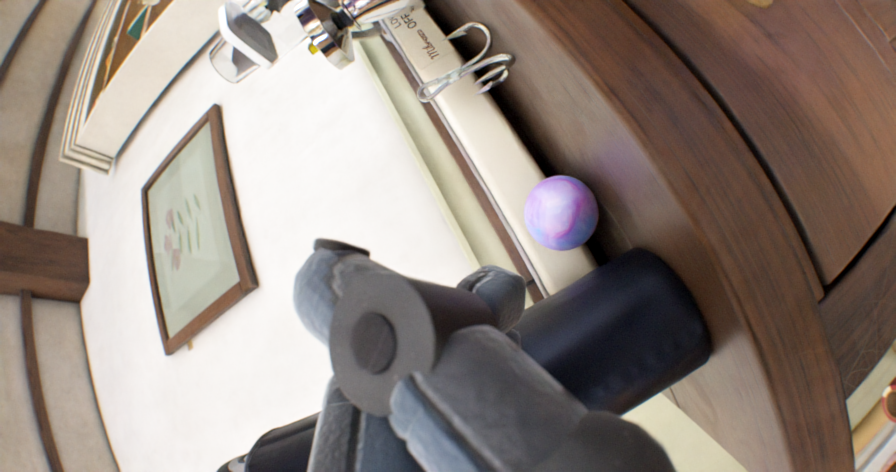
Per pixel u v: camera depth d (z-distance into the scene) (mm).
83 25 1260
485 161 214
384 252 637
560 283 195
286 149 740
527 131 241
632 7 117
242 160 779
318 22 178
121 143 981
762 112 96
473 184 558
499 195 210
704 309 98
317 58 764
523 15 109
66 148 776
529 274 517
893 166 73
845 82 83
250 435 667
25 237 715
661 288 108
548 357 114
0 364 502
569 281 194
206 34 875
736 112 99
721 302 84
